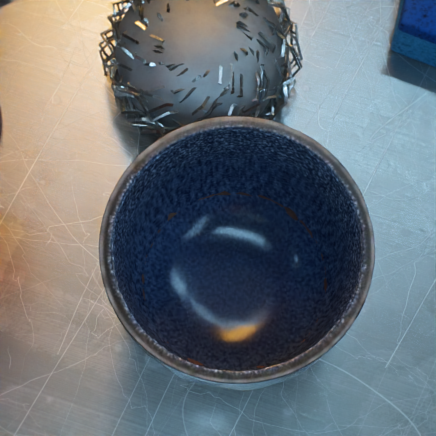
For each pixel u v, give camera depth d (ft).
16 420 1.360
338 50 1.491
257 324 1.367
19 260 1.412
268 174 1.321
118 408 1.365
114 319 1.394
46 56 1.484
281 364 1.154
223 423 1.362
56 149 1.451
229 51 1.368
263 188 1.358
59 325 1.391
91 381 1.373
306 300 1.361
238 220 1.392
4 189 1.436
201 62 1.363
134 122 1.461
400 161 1.452
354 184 1.207
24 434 1.356
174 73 1.359
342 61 1.487
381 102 1.473
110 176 1.442
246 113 1.386
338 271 1.295
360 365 1.383
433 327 1.396
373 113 1.469
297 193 1.326
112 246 1.194
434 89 1.479
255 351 1.346
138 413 1.364
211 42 1.370
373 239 1.191
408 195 1.440
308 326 1.342
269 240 1.389
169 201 1.339
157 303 1.355
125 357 1.382
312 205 1.317
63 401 1.367
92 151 1.450
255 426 1.362
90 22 1.497
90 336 1.388
